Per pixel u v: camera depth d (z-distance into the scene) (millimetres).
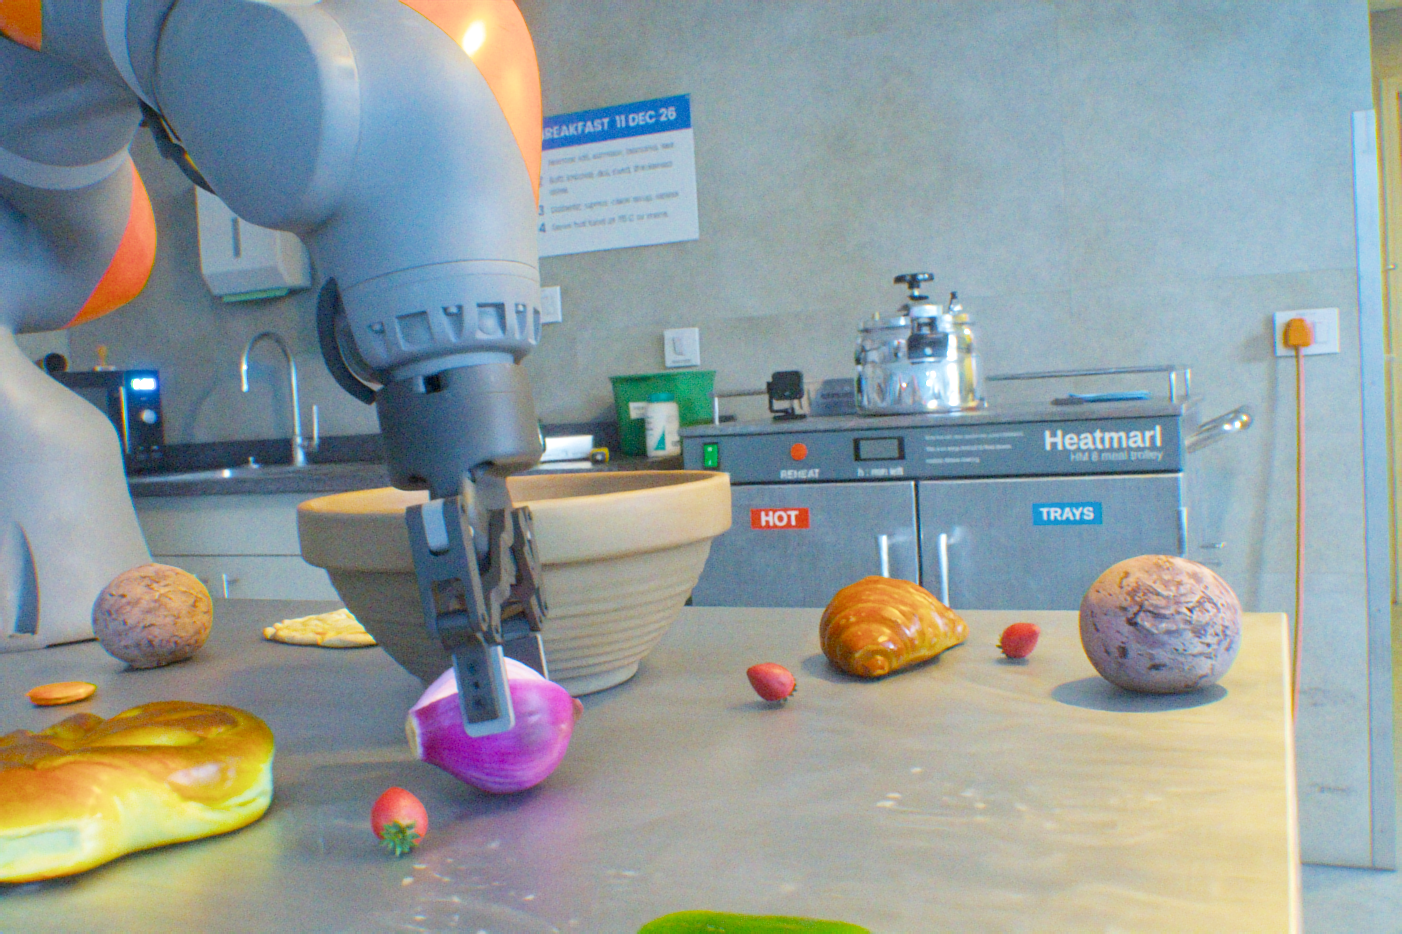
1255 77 2569
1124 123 2679
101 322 3920
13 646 1094
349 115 564
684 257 3110
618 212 3166
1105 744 638
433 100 583
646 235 3140
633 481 975
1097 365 2738
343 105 562
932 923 441
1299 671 2616
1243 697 708
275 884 514
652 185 3124
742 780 618
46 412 1143
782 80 2977
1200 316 2646
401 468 605
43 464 1133
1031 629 826
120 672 977
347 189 580
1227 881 458
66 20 751
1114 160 2692
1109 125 2691
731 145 3040
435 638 563
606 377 3220
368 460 3514
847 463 2240
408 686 873
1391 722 2550
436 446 596
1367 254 2508
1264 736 632
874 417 2285
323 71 557
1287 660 793
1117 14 2668
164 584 983
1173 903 443
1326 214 2535
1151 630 700
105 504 1176
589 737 714
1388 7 5119
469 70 596
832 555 2263
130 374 3571
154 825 554
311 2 710
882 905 459
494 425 603
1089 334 2740
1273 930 415
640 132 3127
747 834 542
